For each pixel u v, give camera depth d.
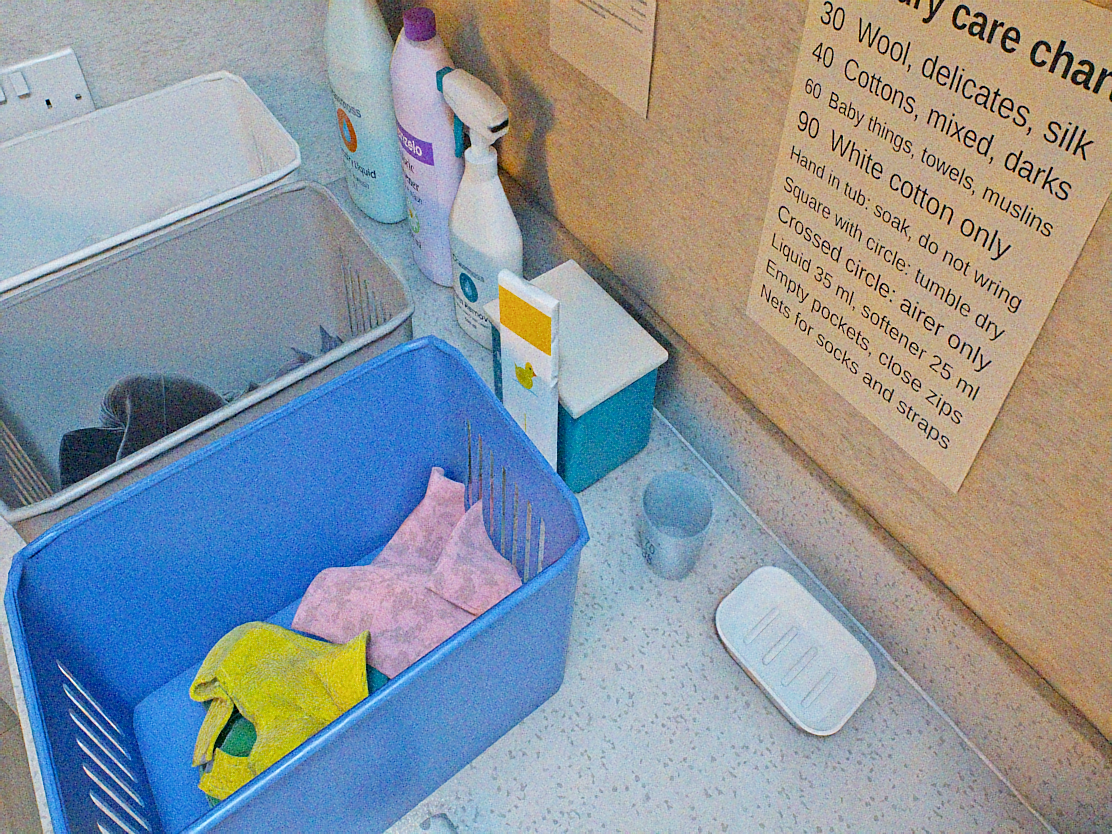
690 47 0.628
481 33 0.894
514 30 0.835
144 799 0.566
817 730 0.601
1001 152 0.447
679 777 0.604
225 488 0.591
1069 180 0.422
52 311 0.693
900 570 0.617
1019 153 0.439
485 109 0.729
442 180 0.870
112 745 0.551
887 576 0.632
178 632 0.630
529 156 0.902
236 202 0.780
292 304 0.839
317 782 0.469
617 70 0.711
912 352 0.547
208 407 0.696
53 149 0.852
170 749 0.614
